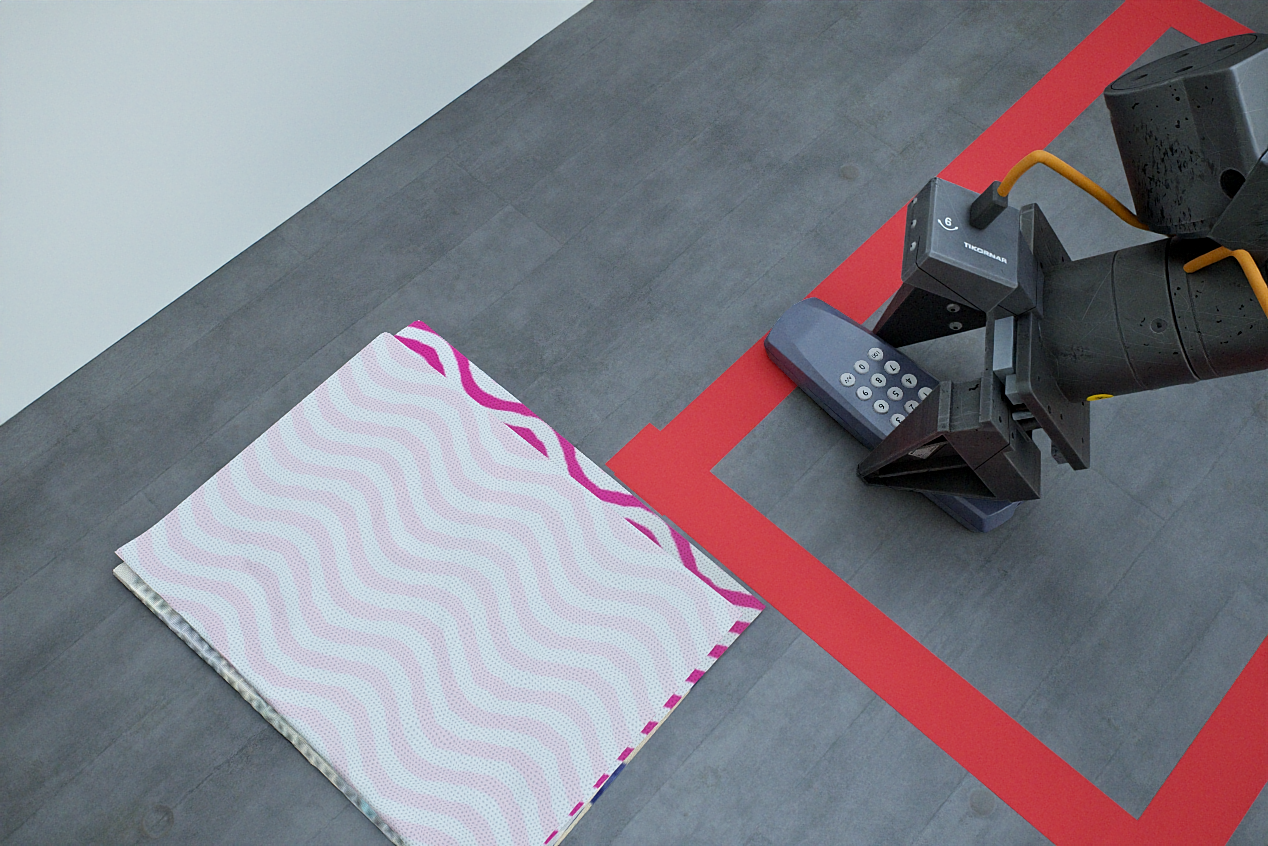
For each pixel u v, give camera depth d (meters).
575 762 0.538
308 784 0.538
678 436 0.628
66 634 0.570
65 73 0.524
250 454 0.611
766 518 0.606
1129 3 0.794
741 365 0.650
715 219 0.699
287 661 0.556
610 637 0.567
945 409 0.524
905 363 0.627
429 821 0.520
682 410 0.636
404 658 0.560
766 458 0.623
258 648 0.557
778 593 0.586
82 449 0.618
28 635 0.569
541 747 0.541
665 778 0.542
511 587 0.579
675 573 0.584
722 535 0.601
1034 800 0.540
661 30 0.774
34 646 0.567
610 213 0.700
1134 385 0.521
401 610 0.572
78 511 0.601
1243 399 0.646
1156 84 0.461
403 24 0.665
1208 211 0.470
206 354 0.648
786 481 0.617
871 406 0.614
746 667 0.568
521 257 0.683
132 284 0.633
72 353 0.631
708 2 0.788
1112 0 0.795
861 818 0.535
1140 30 0.782
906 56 0.767
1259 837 0.534
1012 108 0.746
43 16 0.500
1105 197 0.495
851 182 0.715
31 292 0.585
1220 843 0.532
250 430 0.626
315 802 0.534
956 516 0.601
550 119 0.735
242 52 0.592
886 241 0.693
